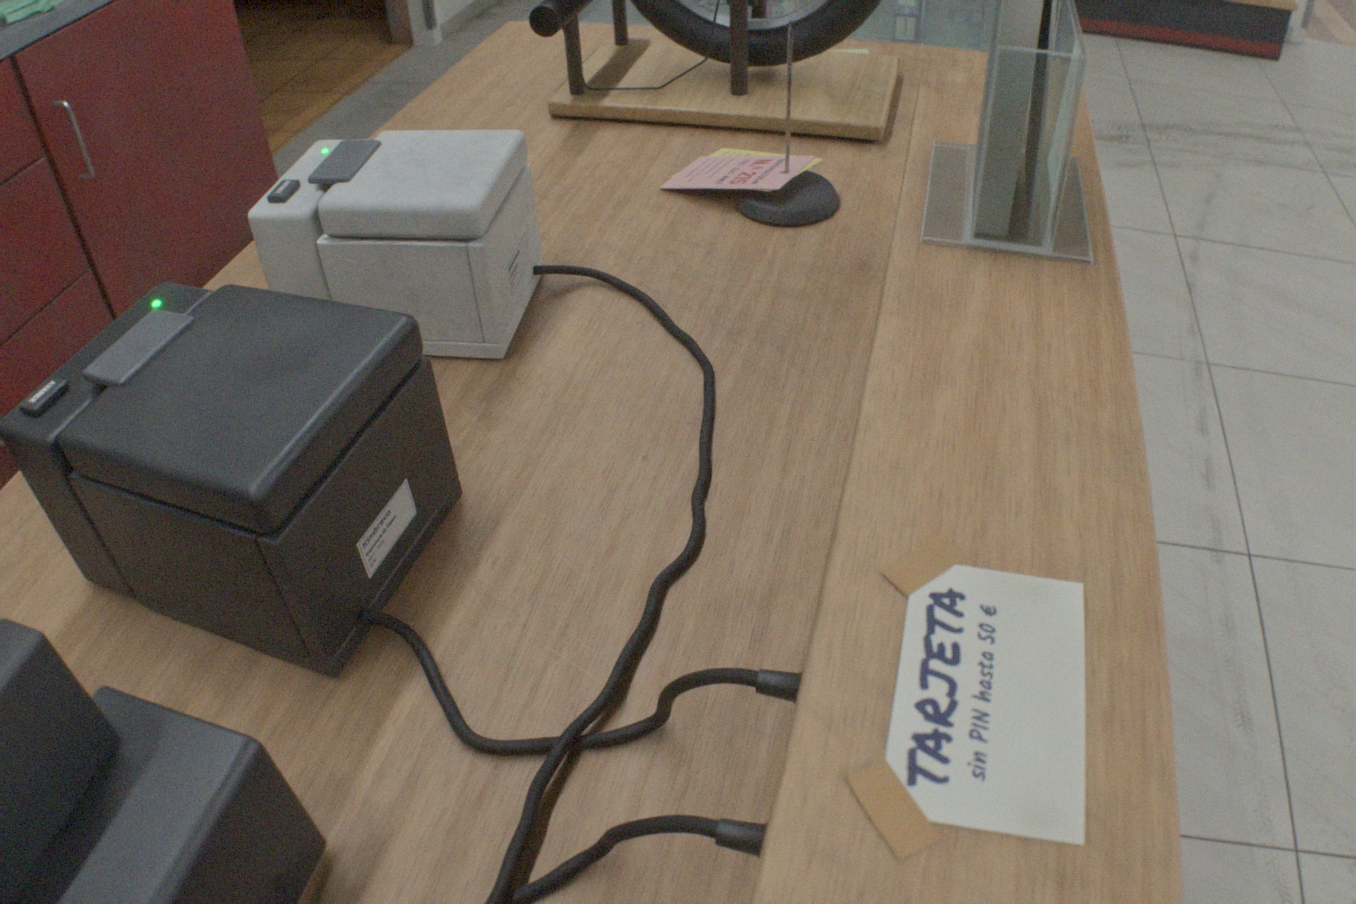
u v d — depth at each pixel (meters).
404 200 0.619
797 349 0.689
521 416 0.644
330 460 0.450
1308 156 2.981
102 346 0.504
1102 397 0.410
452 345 0.684
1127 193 2.767
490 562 0.548
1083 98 0.659
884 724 0.296
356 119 3.350
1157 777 0.274
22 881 0.302
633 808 0.432
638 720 0.468
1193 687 1.497
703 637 0.505
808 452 0.609
